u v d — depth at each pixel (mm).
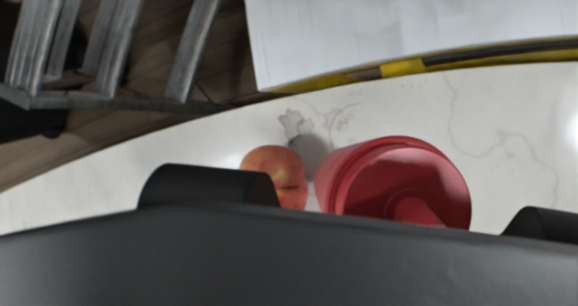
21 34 623
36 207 579
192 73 1083
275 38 431
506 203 498
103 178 544
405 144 149
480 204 502
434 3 406
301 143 500
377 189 137
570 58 1105
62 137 1498
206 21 1030
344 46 429
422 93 469
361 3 412
